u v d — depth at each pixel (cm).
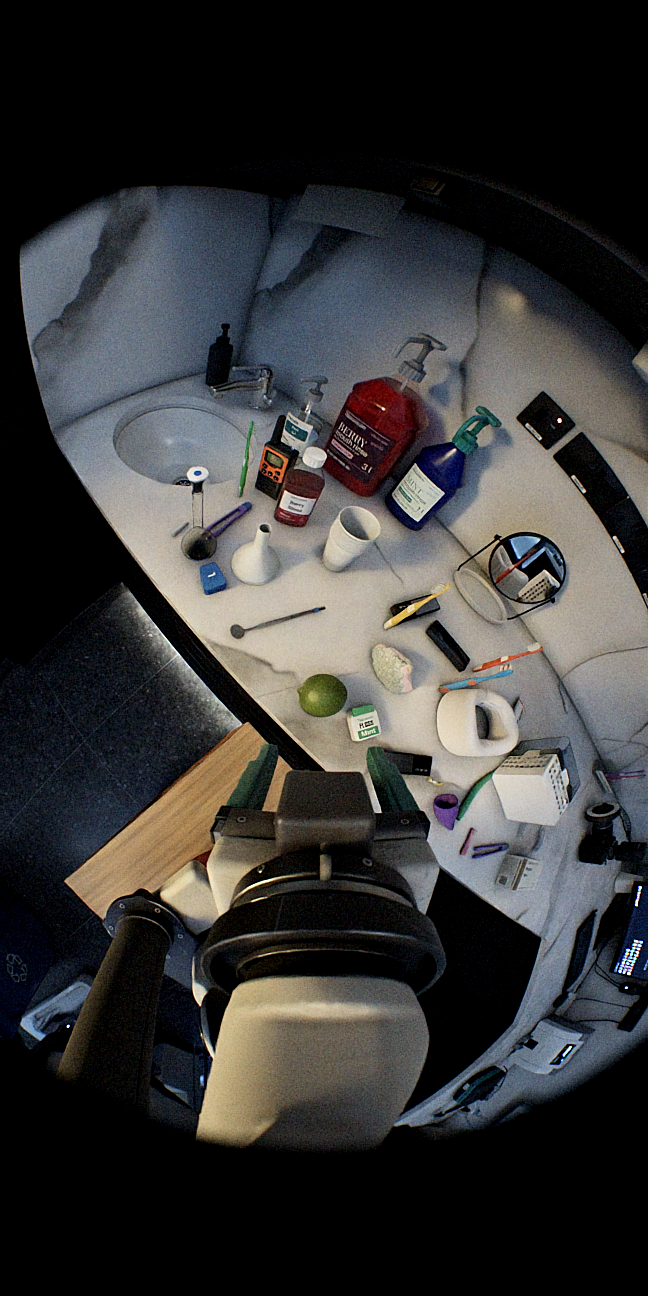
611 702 59.6
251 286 39.8
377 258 24.8
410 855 8.8
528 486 47.4
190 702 126.6
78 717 106.1
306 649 48.4
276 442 43.5
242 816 11.2
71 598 97.8
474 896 65.1
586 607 53.3
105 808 99.4
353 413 46.1
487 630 64.0
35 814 83.9
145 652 125.3
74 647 113.0
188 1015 68.2
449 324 31.8
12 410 27.5
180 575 44.9
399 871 8.2
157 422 60.7
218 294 37.7
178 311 36.6
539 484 45.4
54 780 93.3
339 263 28.6
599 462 32.5
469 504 60.3
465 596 63.3
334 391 59.4
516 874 43.9
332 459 57.5
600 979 38.2
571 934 49.9
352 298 36.0
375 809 44.6
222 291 37.3
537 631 68.1
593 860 51.4
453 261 19.2
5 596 63.8
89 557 91.4
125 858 33.4
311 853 7.7
